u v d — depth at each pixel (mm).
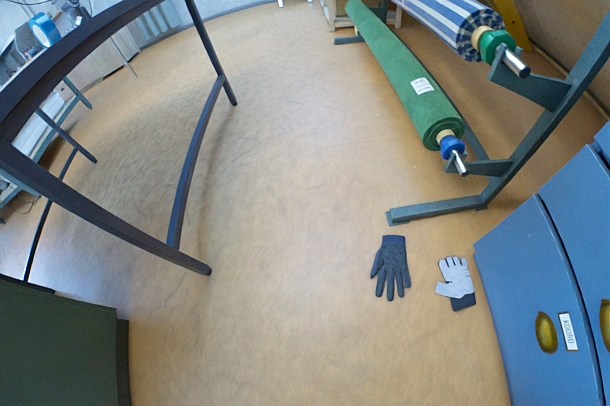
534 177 879
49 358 251
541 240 365
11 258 691
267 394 555
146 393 512
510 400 520
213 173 897
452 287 669
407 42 1444
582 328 265
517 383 440
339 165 892
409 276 696
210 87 1237
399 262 709
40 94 132
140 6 306
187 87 1283
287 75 1220
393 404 546
